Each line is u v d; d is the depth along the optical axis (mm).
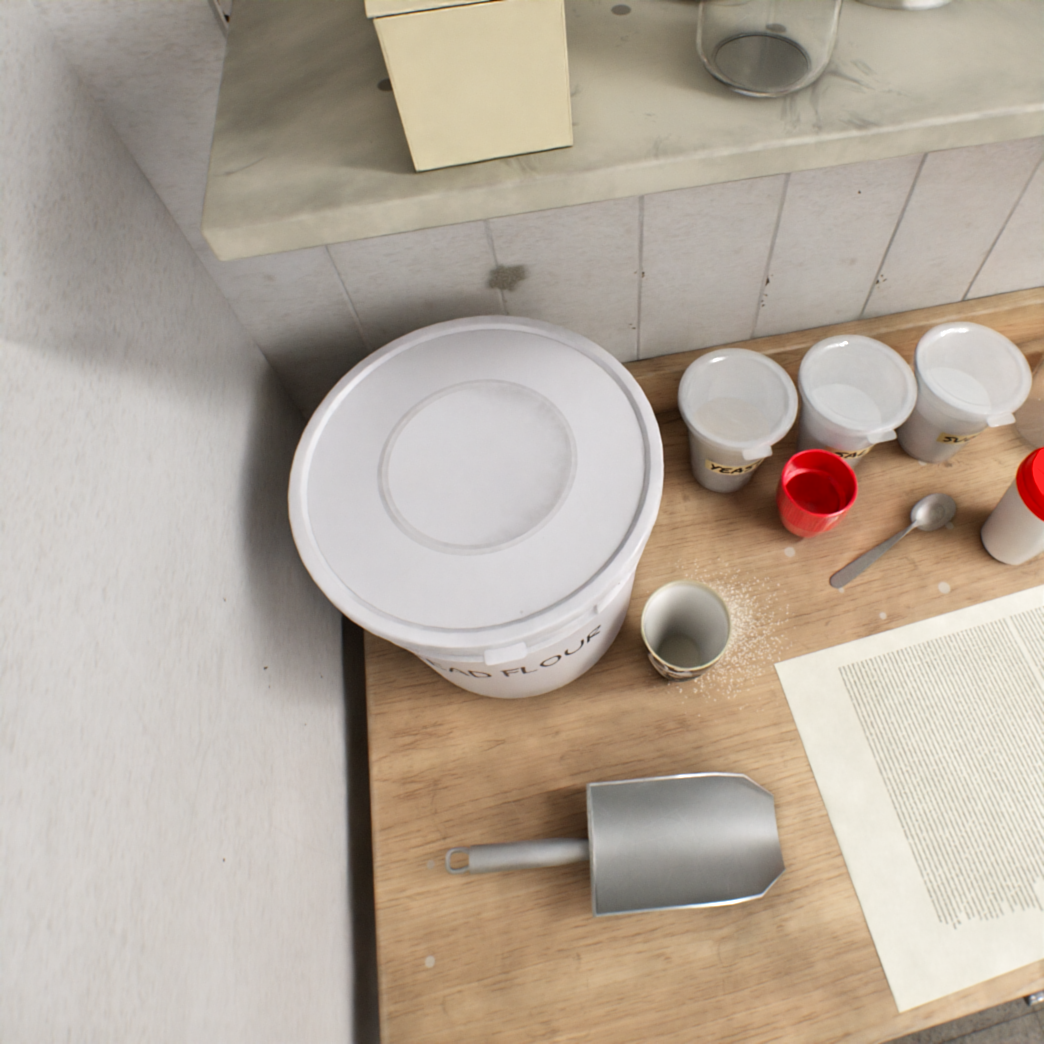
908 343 926
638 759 712
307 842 607
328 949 605
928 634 776
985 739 718
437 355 645
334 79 353
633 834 674
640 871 654
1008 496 761
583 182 320
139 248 515
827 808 686
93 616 390
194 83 497
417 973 619
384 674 757
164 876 405
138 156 530
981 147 710
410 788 698
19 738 321
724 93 345
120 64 476
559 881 656
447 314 739
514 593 528
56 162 433
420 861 665
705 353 873
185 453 528
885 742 718
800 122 333
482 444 596
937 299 909
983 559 823
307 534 549
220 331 632
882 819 681
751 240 748
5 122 392
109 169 493
